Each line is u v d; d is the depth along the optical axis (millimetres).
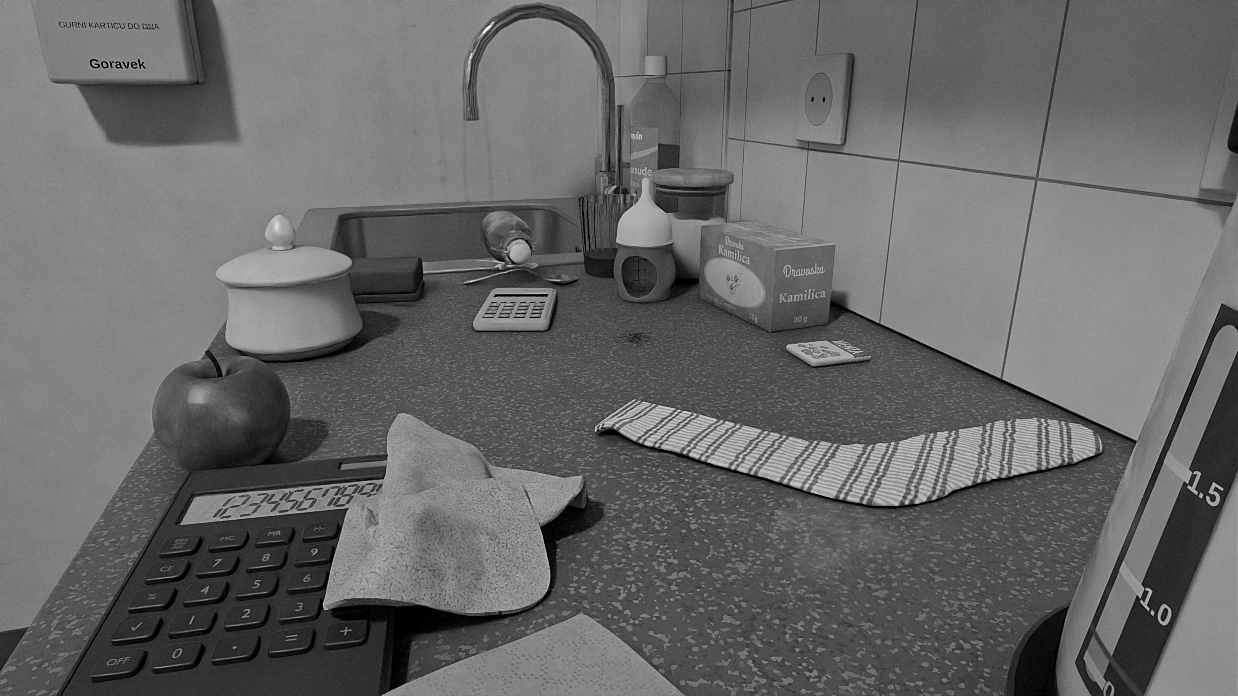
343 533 331
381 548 288
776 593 327
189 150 1326
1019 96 523
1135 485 203
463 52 1413
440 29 1389
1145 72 437
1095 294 482
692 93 1058
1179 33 416
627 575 340
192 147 1326
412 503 309
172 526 342
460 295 806
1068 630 229
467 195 1496
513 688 270
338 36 1342
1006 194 543
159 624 285
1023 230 531
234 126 1336
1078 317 495
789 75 808
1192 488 177
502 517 345
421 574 291
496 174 1501
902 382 565
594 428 488
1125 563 198
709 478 425
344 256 639
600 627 301
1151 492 192
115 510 392
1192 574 175
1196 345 185
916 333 651
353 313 637
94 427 1418
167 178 1329
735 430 471
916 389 552
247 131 1344
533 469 435
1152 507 190
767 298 677
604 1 1402
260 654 274
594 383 563
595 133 1536
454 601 299
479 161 1483
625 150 1369
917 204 634
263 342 591
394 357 618
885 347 642
